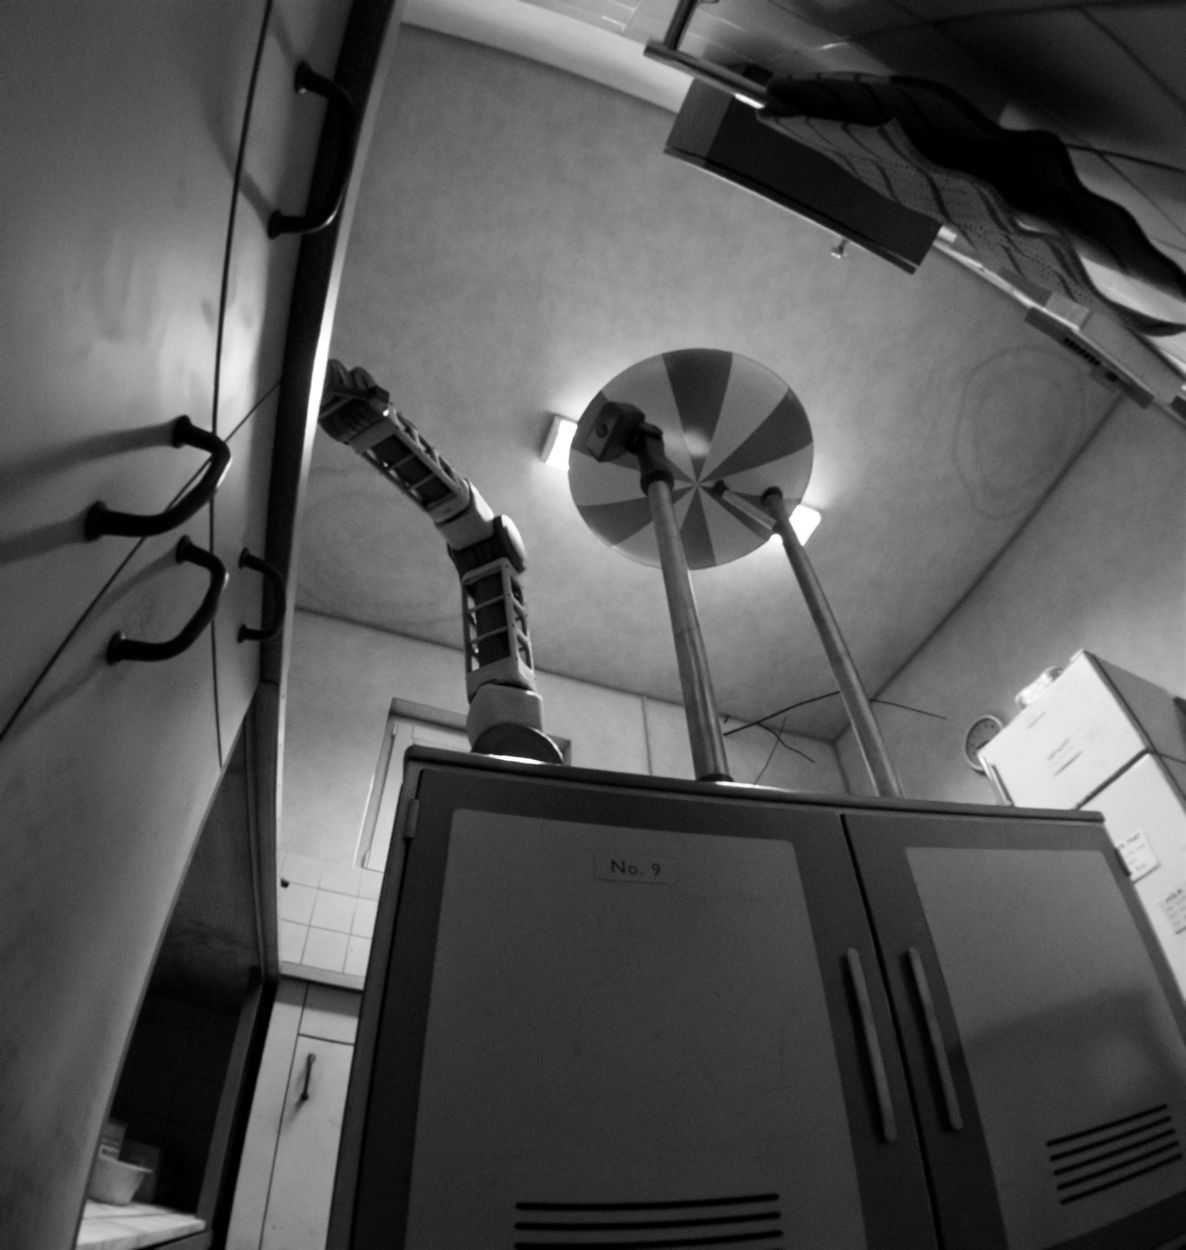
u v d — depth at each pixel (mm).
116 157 198
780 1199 313
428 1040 354
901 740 3414
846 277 2174
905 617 3299
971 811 572
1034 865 533
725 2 430
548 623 3350
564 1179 309
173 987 1755
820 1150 337
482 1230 282
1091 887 523
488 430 2642
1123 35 169
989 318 2225
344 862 2449
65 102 155
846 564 3076
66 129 162
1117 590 2294
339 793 2653
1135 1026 417
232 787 960
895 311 2246
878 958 449
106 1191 854
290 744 2727
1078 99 261
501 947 407
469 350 2410
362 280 2212
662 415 1402
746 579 3149
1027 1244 290
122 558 331
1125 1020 421
